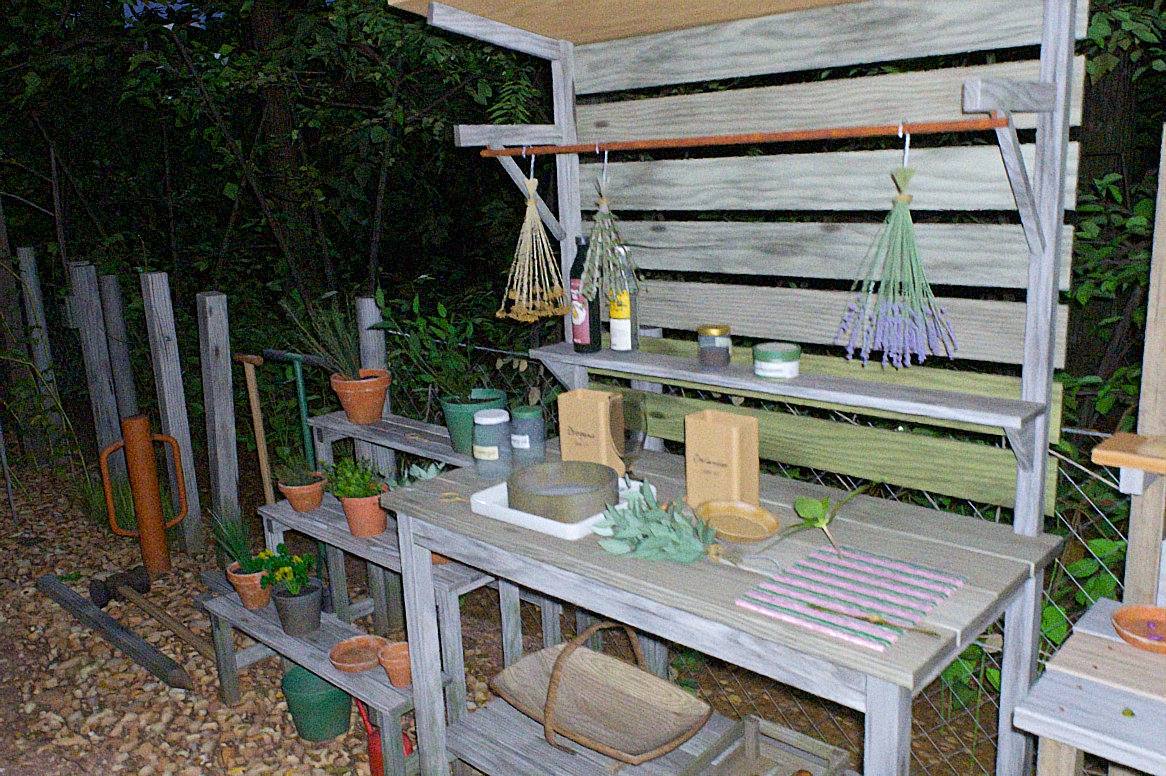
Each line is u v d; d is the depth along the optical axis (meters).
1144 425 1.450
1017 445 1.527
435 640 2.022
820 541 1.622
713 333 1.857
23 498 4.599
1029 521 1.597
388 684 2.207
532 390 2.732
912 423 2.968
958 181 1.605
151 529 3.607
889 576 1.467
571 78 2.119
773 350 1.771
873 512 1.742
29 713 2.747
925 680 1.344
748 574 1.507
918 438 1.741
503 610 2.377
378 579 3.048
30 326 4.511
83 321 4.163
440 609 2.230
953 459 1.703
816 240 1.804
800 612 1.365
